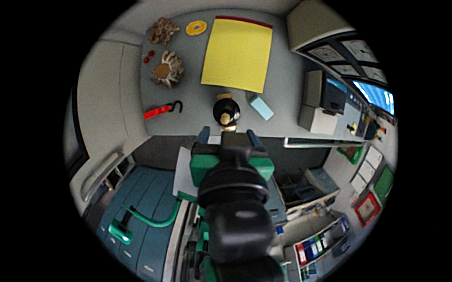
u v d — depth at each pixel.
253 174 0.065
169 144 1.339
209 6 0.135
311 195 0.988
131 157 1.377
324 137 0.396
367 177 0.393
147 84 0.284
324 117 0.266
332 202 0.932
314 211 1.051
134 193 0.904
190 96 0.323
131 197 0.827
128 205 0.699
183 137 1.291
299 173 1.641
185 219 0.784
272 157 1.443
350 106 0.300
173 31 0.170
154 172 1.370
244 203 0.051
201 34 0.215
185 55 0.252
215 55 0.254
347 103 0.296
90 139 0.092
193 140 0.500
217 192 0.060
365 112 0.284
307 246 0.525
